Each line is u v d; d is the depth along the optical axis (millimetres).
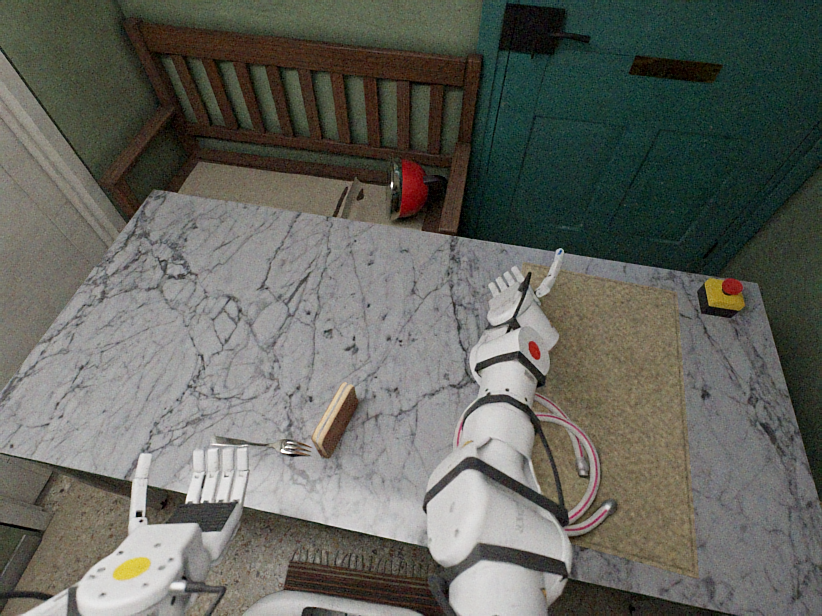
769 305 1589
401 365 969
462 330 1020
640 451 872
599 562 770
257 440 875
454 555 414
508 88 1431
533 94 1433
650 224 1788
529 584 398
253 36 1389
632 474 848
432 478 536
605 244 1915
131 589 385
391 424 897
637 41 1258
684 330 1030
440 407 918
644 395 936
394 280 1094
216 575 1389
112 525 1460
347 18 1339
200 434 880
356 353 983
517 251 1152
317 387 938
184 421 893
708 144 1477
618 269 1125
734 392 947
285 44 1386
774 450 881
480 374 681
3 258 1266
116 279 1082
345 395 819
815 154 1425
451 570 422
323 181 1715
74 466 843
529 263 1126
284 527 1466
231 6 1368
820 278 1386
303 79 1479
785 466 864
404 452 867
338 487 830
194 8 1392
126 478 832
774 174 1519
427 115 1557
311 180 1717
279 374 953
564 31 1269
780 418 917
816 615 733
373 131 1598
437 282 1093
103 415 897
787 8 1139
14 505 1325
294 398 924
